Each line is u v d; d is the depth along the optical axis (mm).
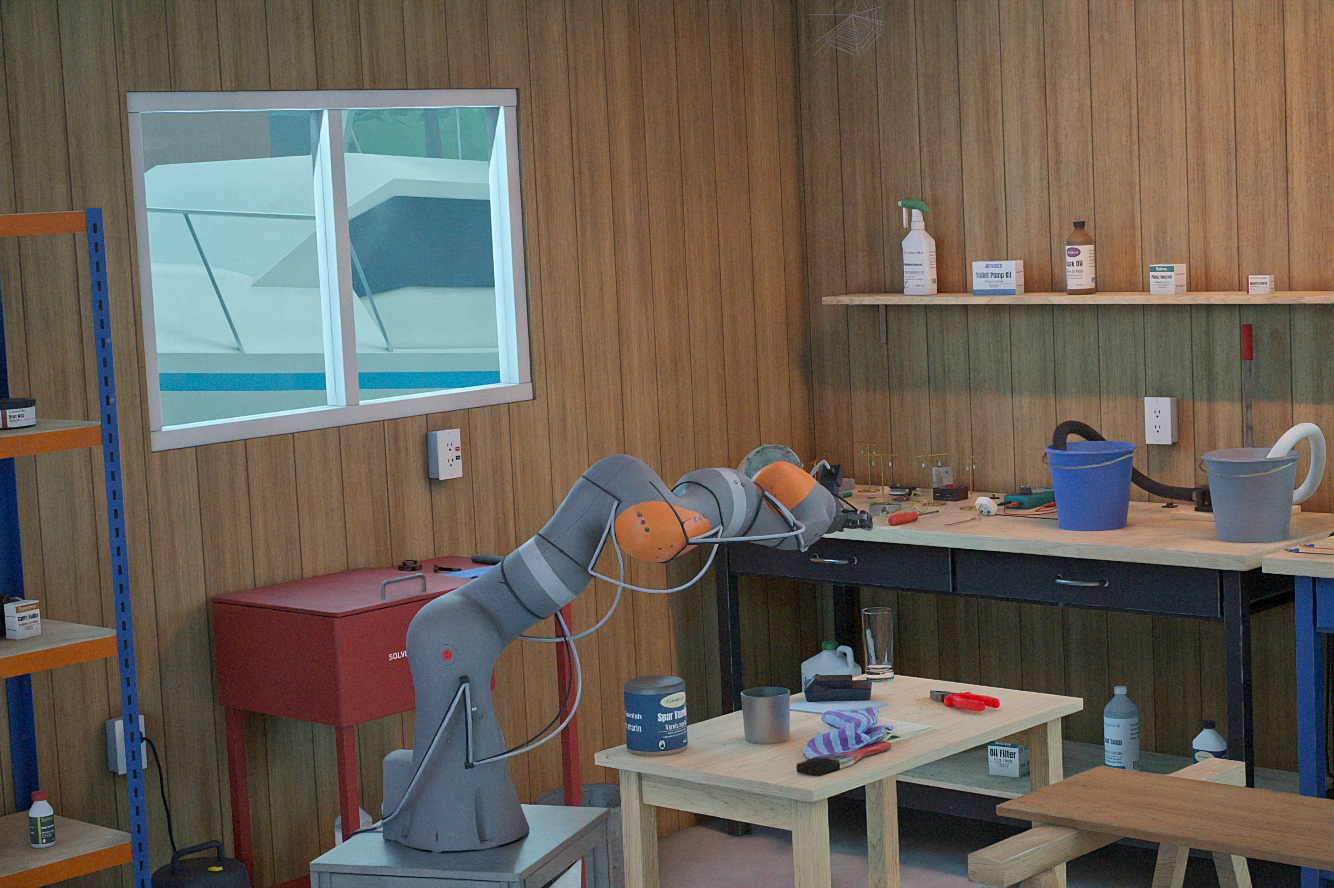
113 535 4931
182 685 5584
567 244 6442
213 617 5582
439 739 4465
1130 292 6393
